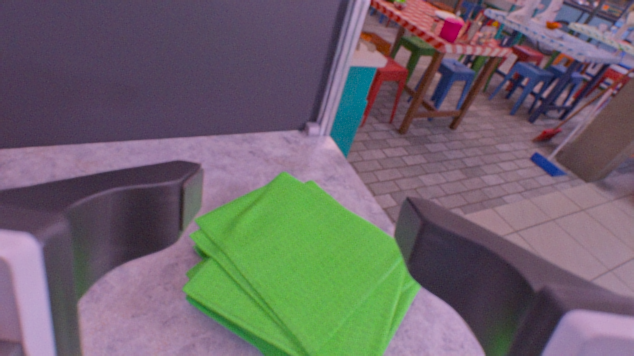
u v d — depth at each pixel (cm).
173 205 9.3
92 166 59.0
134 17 51.9
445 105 320.7
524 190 237.2
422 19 244.5
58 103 55.9
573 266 187.7
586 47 316.4
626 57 783.9
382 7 253.0
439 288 9.6
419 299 53.6
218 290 40.4
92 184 7.9
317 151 78.0
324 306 40.2
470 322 8.9
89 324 40.2
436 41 211.3
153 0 51.4
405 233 11.0
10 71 50.1
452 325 51.4
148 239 9.0
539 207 224.8
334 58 71.7
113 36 52.5
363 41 120.6
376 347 38.2
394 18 242.8
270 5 59.1
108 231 8.0
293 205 52.2
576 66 294.5
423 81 229.7
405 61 393.0
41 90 53.5
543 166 265.6
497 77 429.1
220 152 69.8
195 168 10.5
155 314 42.8
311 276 43.3
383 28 483.3
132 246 8.8
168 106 64.3
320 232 49.6
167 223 9.3
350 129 134.6
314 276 43.4
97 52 53.1
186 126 68.9
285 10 60.8
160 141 68.1
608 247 208.6
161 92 61.8
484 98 359.7
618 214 241.2
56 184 7.5
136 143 66.0
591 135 259.5
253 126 76.1
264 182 66.0
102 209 7.7
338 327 38.6
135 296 43.9
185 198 9.6
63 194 7.1
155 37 55.0
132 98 60.4
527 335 5.2
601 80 430.4
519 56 379.5
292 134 80.9
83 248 7.3
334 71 73.4
